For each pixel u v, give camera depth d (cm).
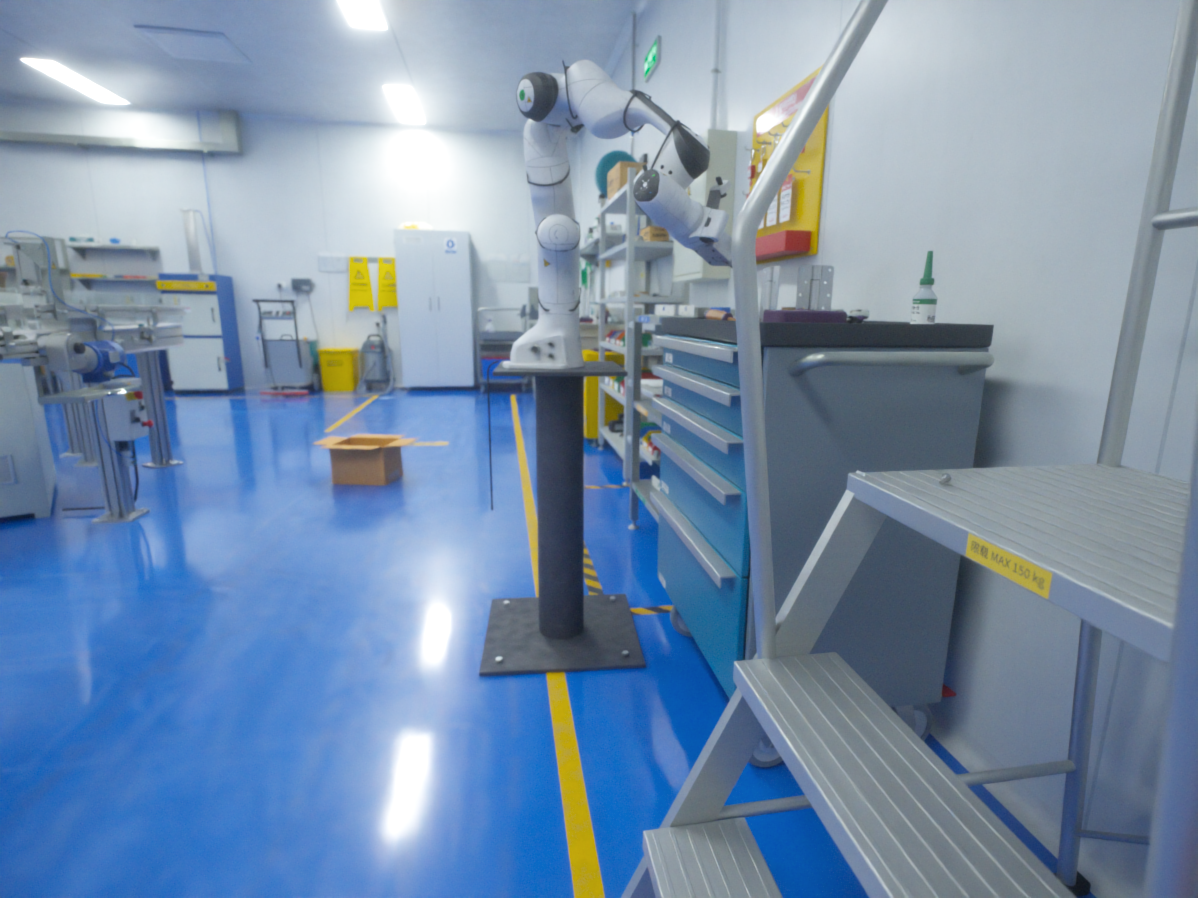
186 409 596.0
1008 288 128.1
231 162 699.4
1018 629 127.9
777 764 139.2
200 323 682.3
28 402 281.5
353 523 289.8
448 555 253.9
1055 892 51.9
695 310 183.5
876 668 131.4
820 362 106.0
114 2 437.2
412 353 734.2
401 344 729.9
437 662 177.3
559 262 163.1
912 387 118.9
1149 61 99.4
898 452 121.4
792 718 74.0
